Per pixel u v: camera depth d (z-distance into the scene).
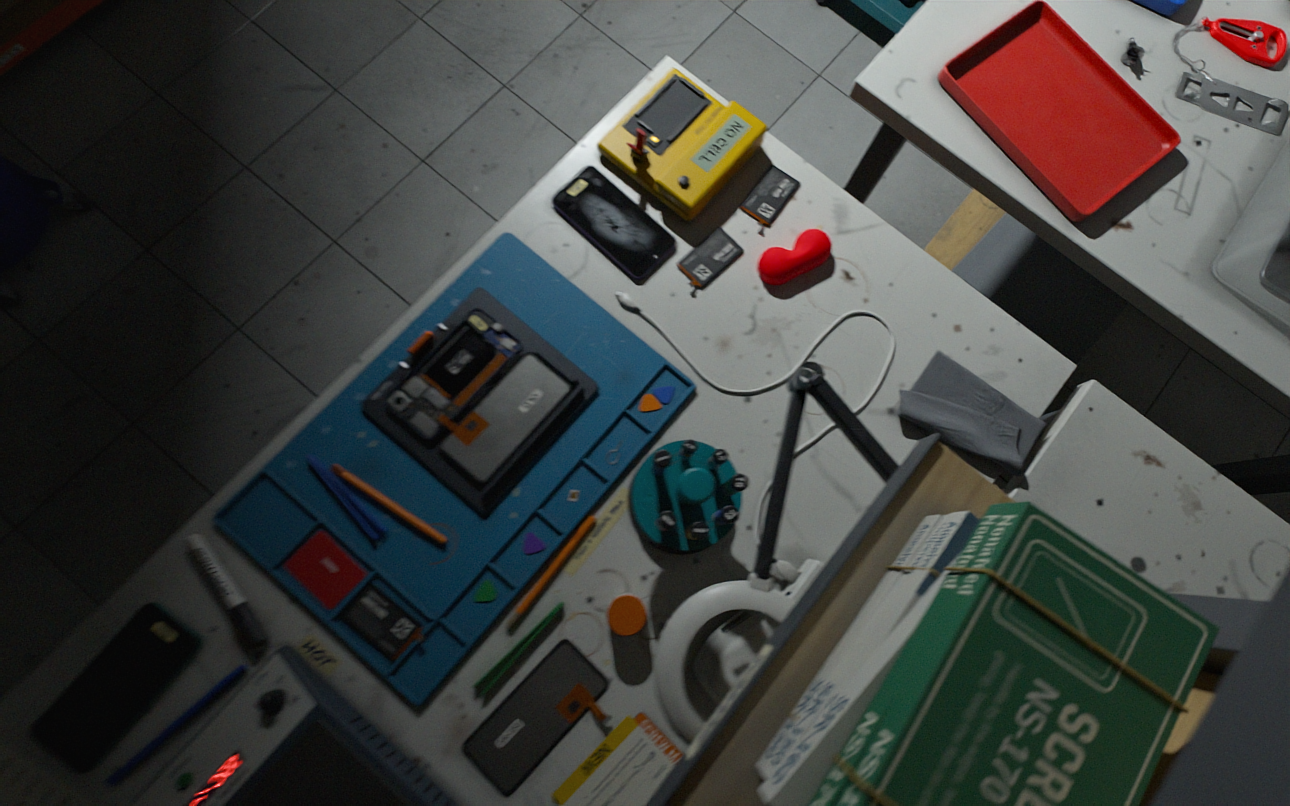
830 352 0.764
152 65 1.647
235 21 1.688
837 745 0.287
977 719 0.258
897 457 0.742
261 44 1.679
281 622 0.666
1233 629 0.306
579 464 0.715
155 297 1.522
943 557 0.325
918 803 0.250
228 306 1.527
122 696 0.636
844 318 0.775
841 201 0.808
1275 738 0.105
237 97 1.643
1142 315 1.665
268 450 0.701
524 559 0.690
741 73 1.749
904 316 0.780
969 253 1.286
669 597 0.694
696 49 1.758
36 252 1.528
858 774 0.263
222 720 0.622
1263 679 0.113
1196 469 0.760
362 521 0.681
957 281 0.794
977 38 0.848
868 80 0.825
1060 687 0.262
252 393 1.487
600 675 0.671
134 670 0.641
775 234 0.793
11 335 1.483
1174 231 0.804
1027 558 0.273
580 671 0.670
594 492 0.710
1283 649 0.114
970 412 0.756
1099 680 0.264
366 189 1.611
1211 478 0.759
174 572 0.670
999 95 0.828
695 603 0.497
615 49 1.741
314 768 0.591
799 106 1.738
